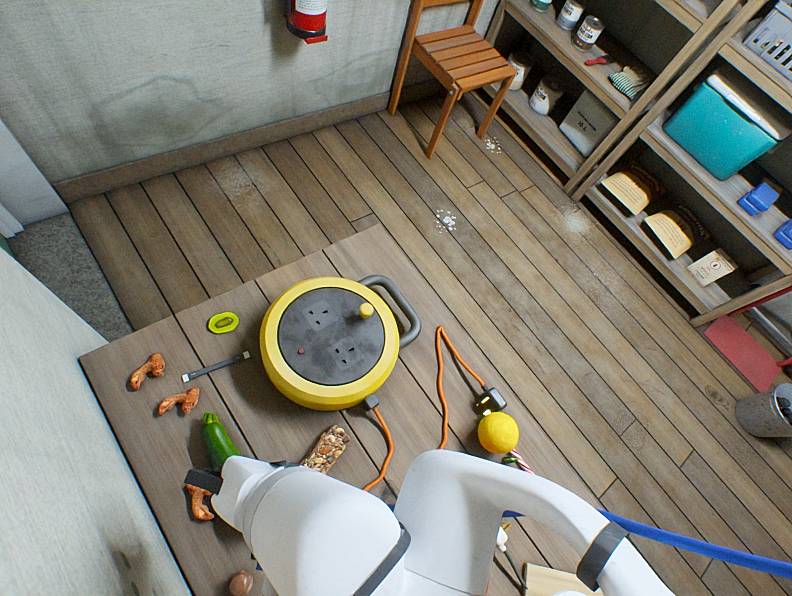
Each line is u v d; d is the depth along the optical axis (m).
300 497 0.254
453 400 0.778
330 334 0.700
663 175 2.397
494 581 0.657
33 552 0.301
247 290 0.778
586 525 0.229
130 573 0.428
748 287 2.234
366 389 0.674
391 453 0.701
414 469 0.291
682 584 1.578
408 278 0.877
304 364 0.666
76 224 1.653
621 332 2.068
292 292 0.718
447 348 0.824
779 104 1.694
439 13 2.060
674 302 2.252
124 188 1.764
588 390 1.869
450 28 2.192
